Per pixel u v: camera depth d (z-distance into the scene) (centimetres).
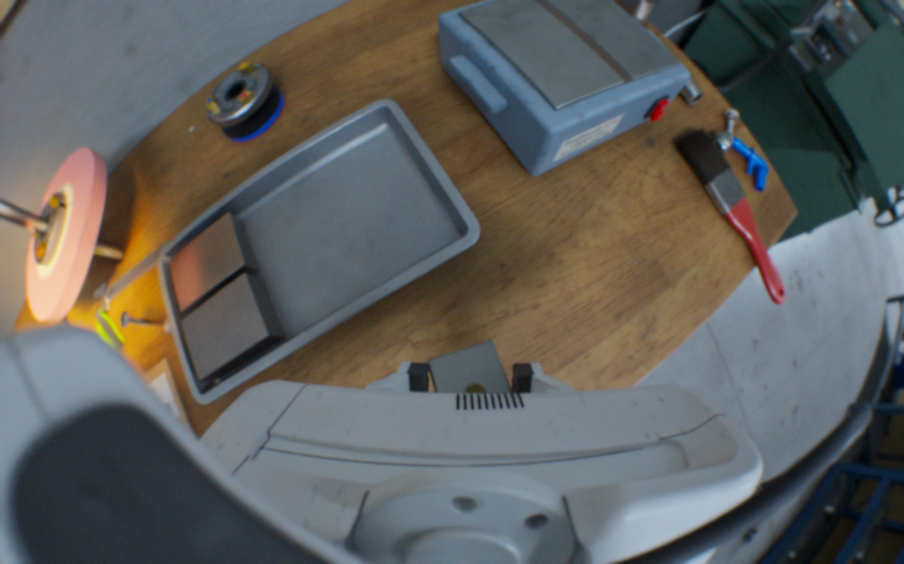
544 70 21.4
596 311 26.1
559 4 23.2
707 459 6.9
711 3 66.7
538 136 22.7
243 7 28.7
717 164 26.7
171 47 26.5
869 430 66.6
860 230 108.3
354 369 26.1
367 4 34.9
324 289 27.0
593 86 21.1
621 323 25.8
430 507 6.5
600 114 21.6
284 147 30.5
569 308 26.3
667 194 27.9
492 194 28.4
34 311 16.6
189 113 33.0
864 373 90.1
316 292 27.0
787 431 92.8
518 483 6.5
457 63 24.3
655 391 11.3
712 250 26.6
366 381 25.9
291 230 28.2
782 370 99.2
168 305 24.7
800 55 50.0
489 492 6.2
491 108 23.5
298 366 26.3
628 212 27.7
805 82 47.1
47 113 17.5
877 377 86.9
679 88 23.7
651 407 10.3
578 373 25.3
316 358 26.4
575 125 21.5
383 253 27.4
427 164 26.1
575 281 26.7
